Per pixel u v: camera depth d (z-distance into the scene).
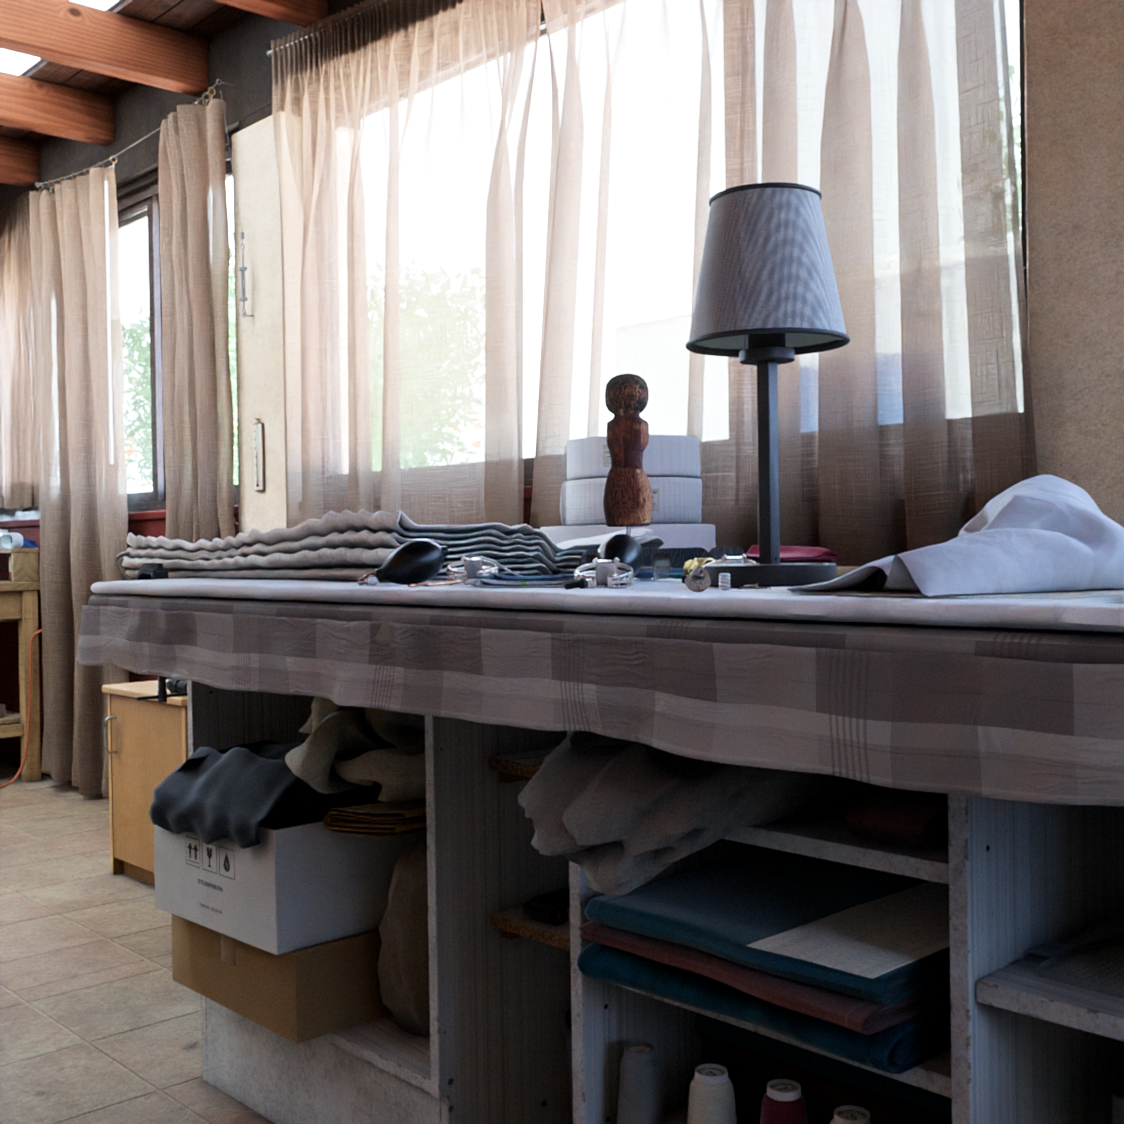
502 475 3.062
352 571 1.720
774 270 1.249
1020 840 1.148
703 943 1.246
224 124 4.042
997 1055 1.119
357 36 3.503
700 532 2.374
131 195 4.807
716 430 2.595
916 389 2.254
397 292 3.334
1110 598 0.935
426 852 1.860
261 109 3.994
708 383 2.598
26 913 3.347
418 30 3.294
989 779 0.873
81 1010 2.631
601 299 2.810
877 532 2.307
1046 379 2.118
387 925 1.897
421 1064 1.818
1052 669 0.838
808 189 1.275
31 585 5.270
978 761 0.877
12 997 2.715
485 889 1.801
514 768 1.763
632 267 2.760
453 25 3.212
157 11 4.023
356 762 1.829
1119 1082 1.283
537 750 1.847
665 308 2.716
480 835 1.795
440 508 3.252
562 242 2.908
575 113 2.864
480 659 1.270
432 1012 1.752
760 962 1.186
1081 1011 1.025
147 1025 2.544
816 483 2.454
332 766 1.904
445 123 3.221
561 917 1.734
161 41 4.127
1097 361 2.056
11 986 2.784
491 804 1.809
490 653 1.258
